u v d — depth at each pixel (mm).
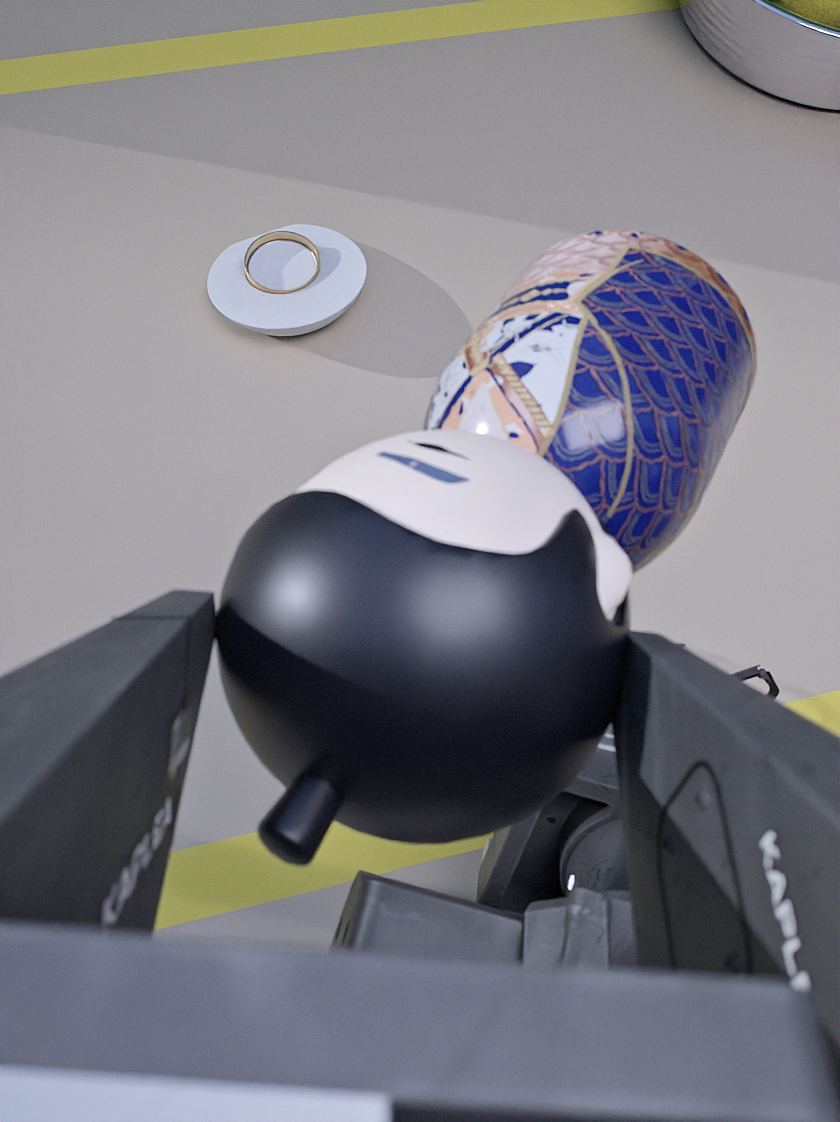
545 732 132
